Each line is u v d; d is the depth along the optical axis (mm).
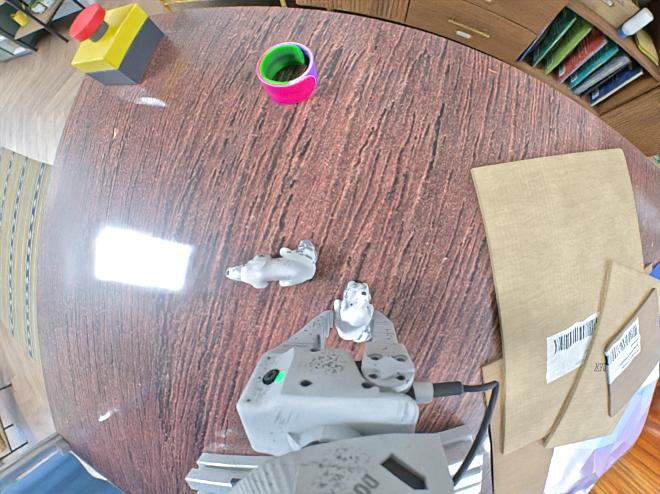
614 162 169
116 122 188
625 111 599
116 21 133
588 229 171
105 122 189
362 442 64
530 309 172
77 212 191
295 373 83
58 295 193
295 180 183
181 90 185
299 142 182
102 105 189
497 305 178
